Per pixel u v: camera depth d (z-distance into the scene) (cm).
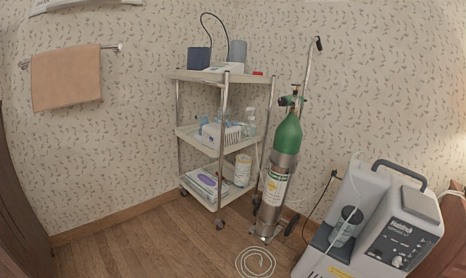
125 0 49.2
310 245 50.1
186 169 109.4
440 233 19.9
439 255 21.7
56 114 45.9
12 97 25.2
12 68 20.7
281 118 91.7
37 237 31.8
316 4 62.2
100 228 71.7
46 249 35.0
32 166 39.6
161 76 77.3
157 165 92.2
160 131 87.3
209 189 88.4
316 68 72.2
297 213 87.9
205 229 89.1
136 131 77.1
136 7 54.9
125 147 75.0
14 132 29.4
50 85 36.3
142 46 64.9
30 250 20.6
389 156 58.0
